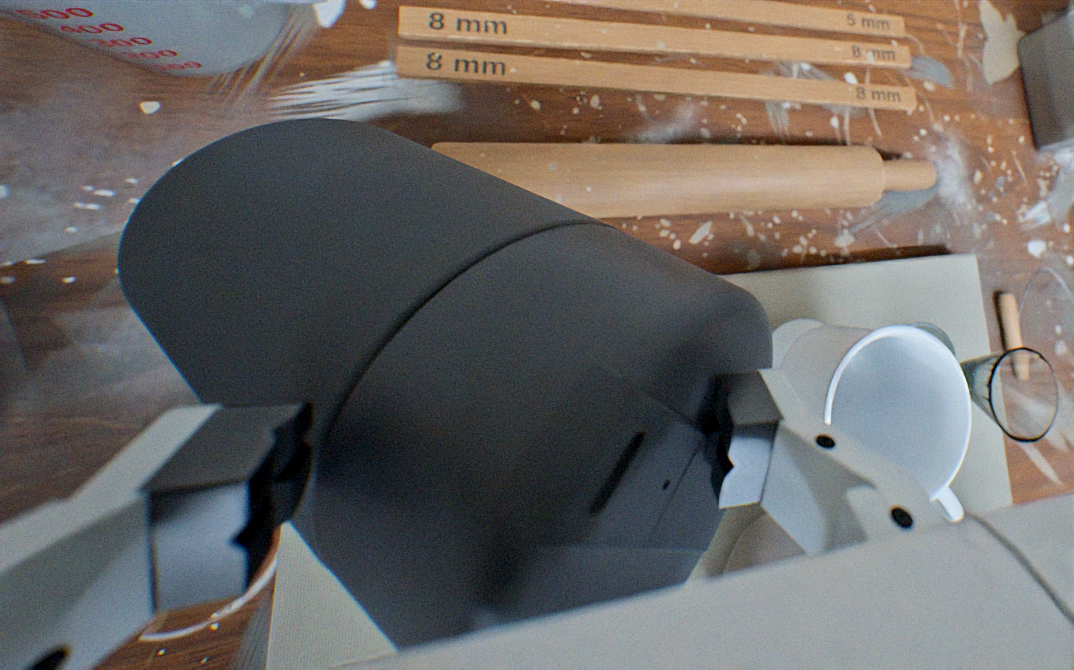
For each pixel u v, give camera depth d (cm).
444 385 7.5
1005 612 5.3
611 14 38.1
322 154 12.8
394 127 31.5
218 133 28.3
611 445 7.1
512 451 6.8
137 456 6.0
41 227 25.1
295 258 9.9
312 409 7.6
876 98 44.6
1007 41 53.3
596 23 36.8
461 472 6.8
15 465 23.2
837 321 36.4
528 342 7.8
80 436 24.1
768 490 9.0
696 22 40.6
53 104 26.2
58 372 24.3
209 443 6.4
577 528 6.9
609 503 7.4
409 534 6.8
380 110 31.4
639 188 31.6
